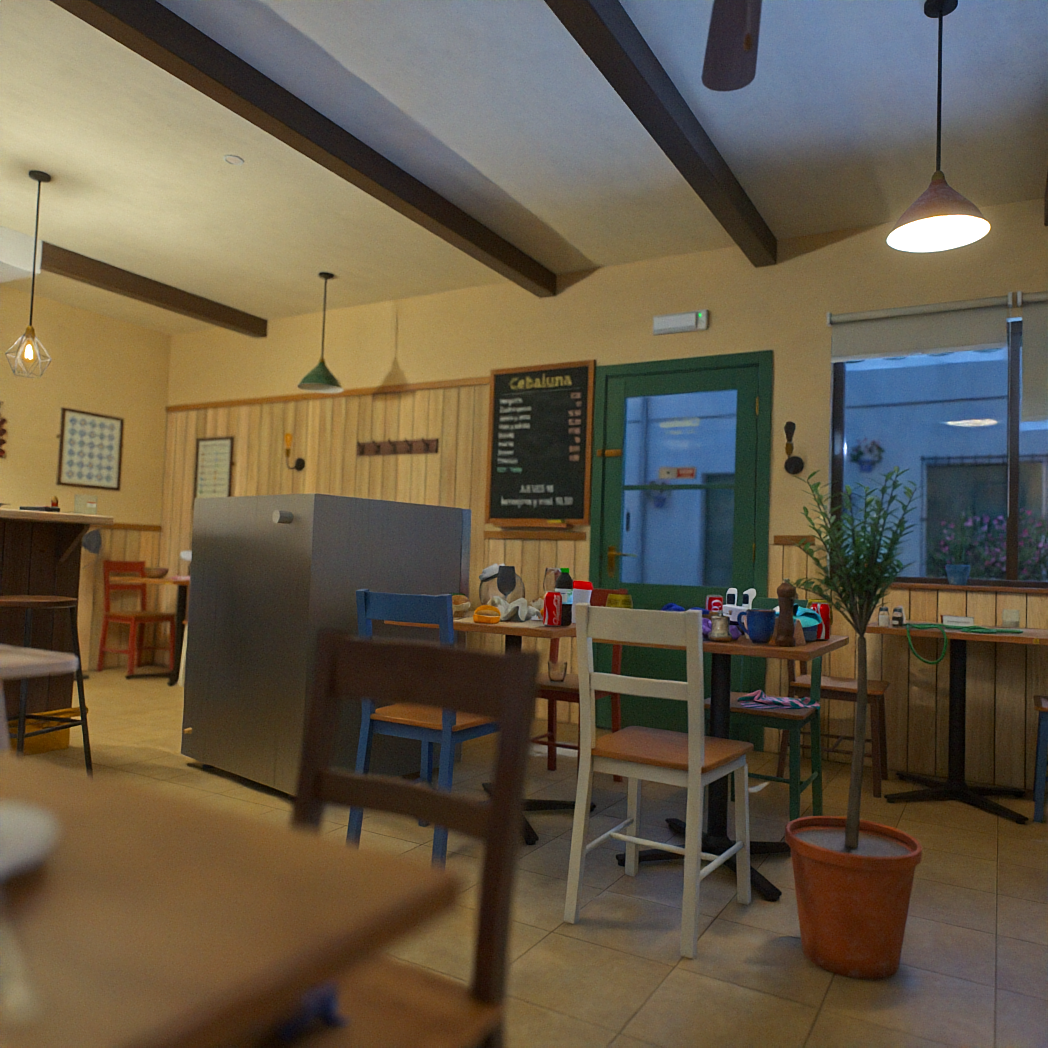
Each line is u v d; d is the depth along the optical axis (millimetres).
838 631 4254
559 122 3399
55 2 2548
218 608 3590
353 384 5973
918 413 9252
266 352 6431
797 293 4454
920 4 2621
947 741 3983
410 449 5650
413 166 3828
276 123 3217
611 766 2256
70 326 6249
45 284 5769
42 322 6067
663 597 4729
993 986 1967
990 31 2739
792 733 2953
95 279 5214
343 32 2865
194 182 4079
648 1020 1764
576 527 5025
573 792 3494
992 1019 1820
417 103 3296
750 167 3722
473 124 3439
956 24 2710
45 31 2922
